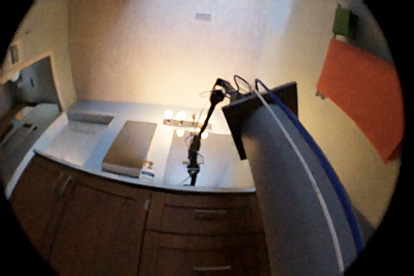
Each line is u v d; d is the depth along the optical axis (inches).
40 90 73.70
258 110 10.98
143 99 84.13
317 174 5.27
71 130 98.50
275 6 46.51
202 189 21.98
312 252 2.94
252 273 11.83
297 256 3.31
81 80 74.09
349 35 14.14
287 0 36.67
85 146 110.06
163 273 11.51
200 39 64.77
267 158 7.92
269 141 8.44
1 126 42.69
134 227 15.91
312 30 28.48
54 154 123.49
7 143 34.30
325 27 22.93
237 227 17.75
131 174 44.93
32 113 65.56
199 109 86.18
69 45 58.83
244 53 68.23
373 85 10.89
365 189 12.47
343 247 2.13
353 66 14.96
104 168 44.14
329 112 26.02
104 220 15.60
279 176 6.59
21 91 69.81
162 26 60.36
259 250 14.54
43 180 16.16
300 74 37.51
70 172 19.84
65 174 19.11
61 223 12.11
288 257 3.63
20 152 37.29
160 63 71.84
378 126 10.27
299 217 4.46
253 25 59.10
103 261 10.53
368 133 12.41
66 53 59.59
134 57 69.10
